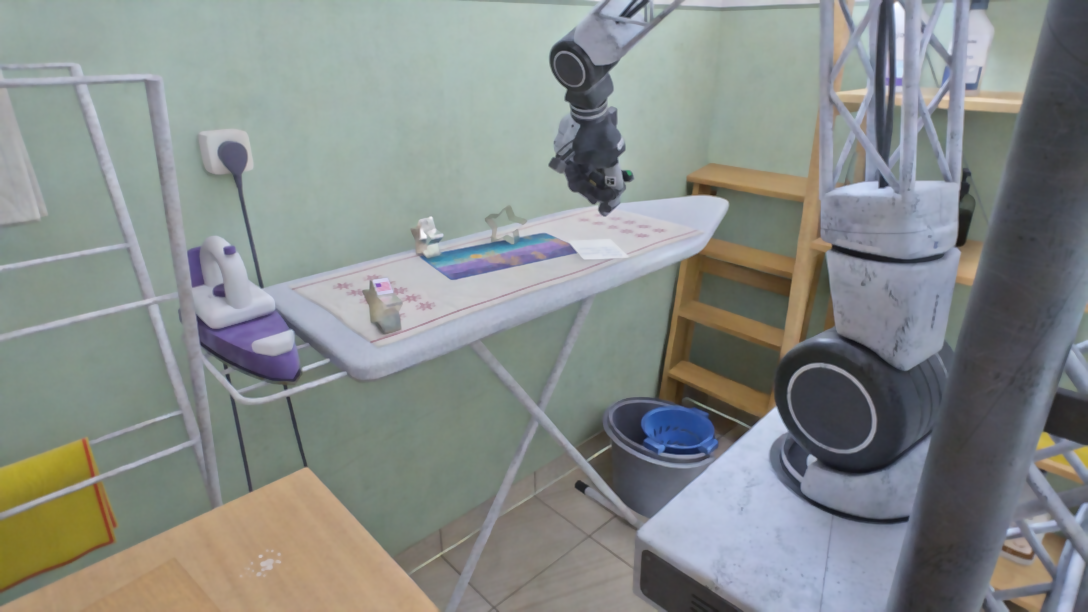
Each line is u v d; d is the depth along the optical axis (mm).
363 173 1205
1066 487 1527
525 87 1422
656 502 1725
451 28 1251
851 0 1334
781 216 1884
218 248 854
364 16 1124
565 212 1489
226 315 855
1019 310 333
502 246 1241
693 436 1781
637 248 1230
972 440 367
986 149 1466
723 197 2012
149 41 915
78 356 960
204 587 475
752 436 735
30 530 758
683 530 596
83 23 858
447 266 1134
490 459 1684
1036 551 691
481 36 1305
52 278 911
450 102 1296
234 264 844
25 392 926
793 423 639
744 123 1892
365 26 1130
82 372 970
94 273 945
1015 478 367
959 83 537
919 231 528
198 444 866
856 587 533
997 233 337
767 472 674
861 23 523
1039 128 309
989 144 1459
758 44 1797
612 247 1232
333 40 1097
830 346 587
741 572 549
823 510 619
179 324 1048
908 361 560
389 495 1471
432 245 1168
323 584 477
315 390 1260
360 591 471
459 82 1298
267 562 498
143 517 1093
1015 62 1385
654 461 1649
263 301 887
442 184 1337
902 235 529
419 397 1453
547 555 1641
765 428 750
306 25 1060
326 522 539
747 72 1843
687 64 1813
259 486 1231
